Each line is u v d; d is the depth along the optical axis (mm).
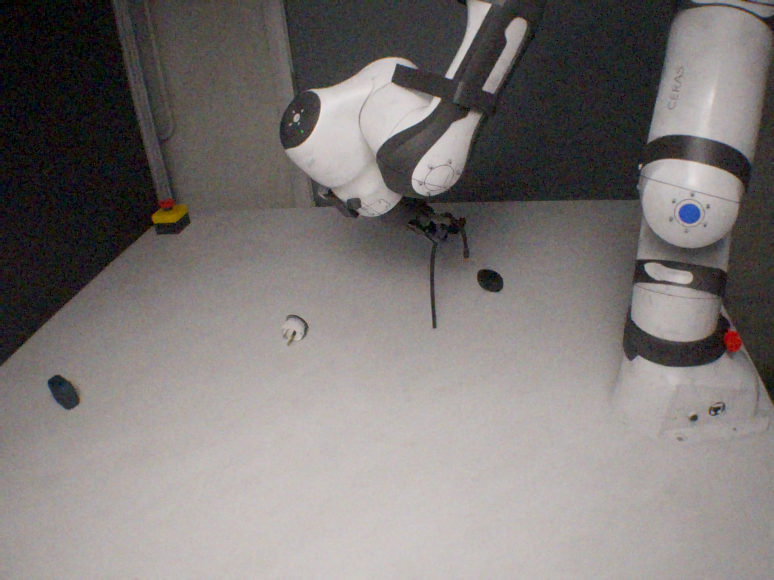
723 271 634
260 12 1558
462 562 606
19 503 720
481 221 1361
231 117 1722
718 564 549
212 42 1619
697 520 604
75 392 892
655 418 712
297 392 891
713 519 600
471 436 773
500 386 855
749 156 534
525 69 1524
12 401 926
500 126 1611
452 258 1217
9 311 1056
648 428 725
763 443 683
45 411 897
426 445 768
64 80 1195
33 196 1121
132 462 784
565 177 1648
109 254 1378
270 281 1212
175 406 886
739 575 532
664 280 650
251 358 981
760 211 1583
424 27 1515
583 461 710
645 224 694
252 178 1808
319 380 912
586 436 746
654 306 670
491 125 1614
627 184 1625
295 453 778
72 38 1208
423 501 687
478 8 542
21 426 866
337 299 1121
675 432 714
